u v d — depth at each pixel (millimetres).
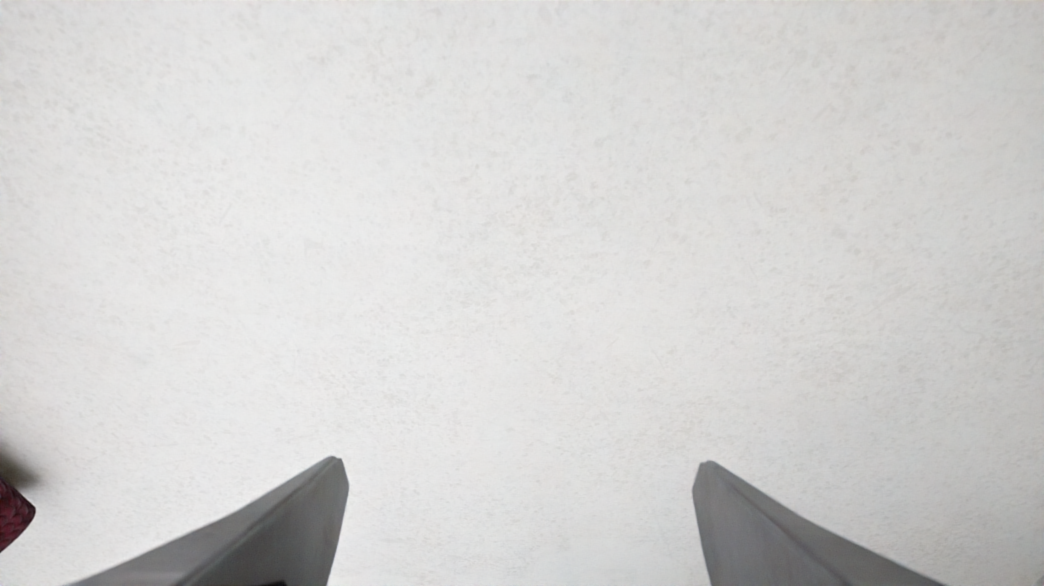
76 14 208
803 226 261
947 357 310
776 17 209
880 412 336
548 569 444
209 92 225
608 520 404
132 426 343
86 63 218
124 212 257
